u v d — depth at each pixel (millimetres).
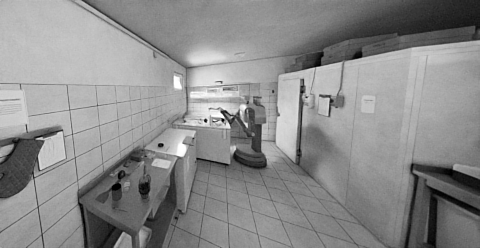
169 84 3008
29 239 751
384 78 1260
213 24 1551
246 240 1353
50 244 845
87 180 1089
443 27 1976
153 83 2246
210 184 2161
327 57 1955
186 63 3836
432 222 1124
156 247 1174
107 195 1017
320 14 1437
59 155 873
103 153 1243
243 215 1616
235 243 1331
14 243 695
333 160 1815
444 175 1038
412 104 1109
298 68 2487
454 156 1046
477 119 988
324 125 1965
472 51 970
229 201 1823
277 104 3481
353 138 1548
